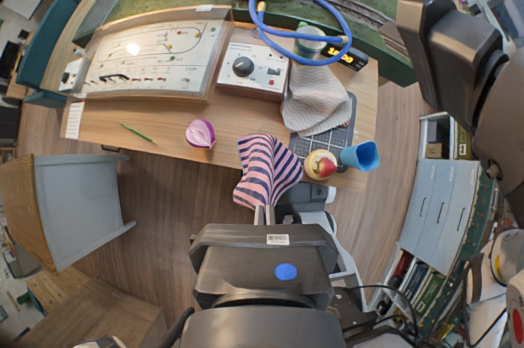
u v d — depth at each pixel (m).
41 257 0.342
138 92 0.366
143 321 1.040
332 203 1.287
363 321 0.267
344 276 0.442
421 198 1.136
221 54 0.381
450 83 0.062
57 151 1.126
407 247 1.164
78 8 0.423
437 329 0.547
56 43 0.452
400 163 1.280
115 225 0.975
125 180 1.208
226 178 1.239
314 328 0.051
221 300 0.077
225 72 0.351
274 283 0.086
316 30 0.323
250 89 0.362
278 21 0.377
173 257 1.289
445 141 1.137
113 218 0.962
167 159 1.208
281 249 0.114
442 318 0.544
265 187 0.230
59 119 1.086
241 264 0.101
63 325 0.429
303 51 0.342
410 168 1.289
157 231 1.262
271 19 0.373
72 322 0.533
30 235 0.328
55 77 0.608
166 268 1.299
